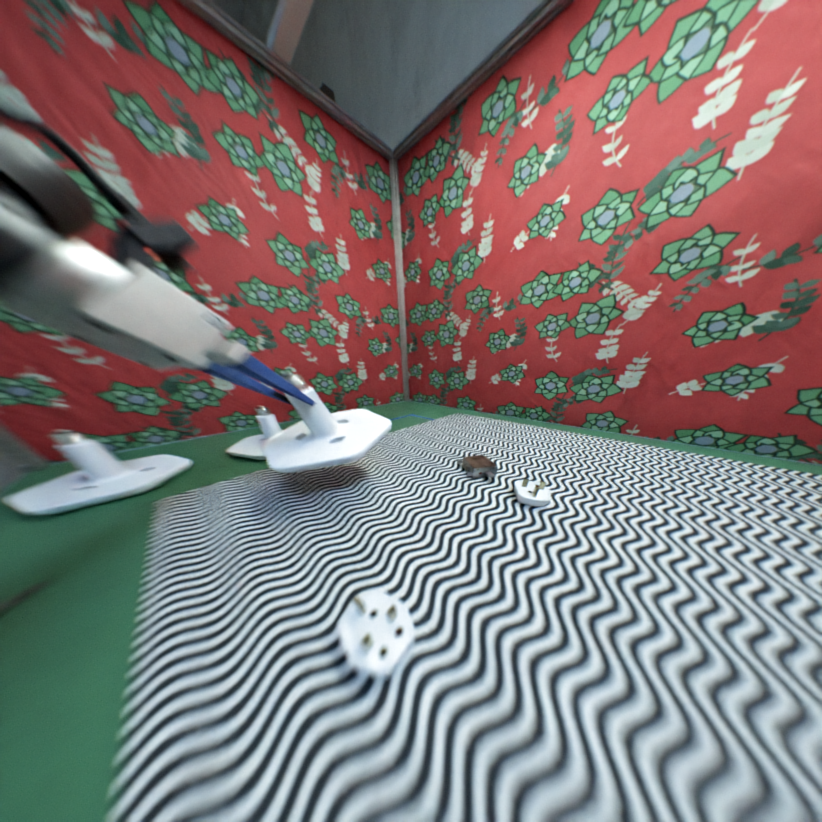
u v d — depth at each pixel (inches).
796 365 14.69
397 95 29.52
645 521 10.53
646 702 5.00
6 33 11.57
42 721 4.88
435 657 5.81
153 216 16.57
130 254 5.39
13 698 5.22
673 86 13.50
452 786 4.05
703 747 4.42
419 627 6.47
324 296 26.54
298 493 13.16
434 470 15.70
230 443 21.64
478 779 4.11
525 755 4.35
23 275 4.25
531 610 6.87
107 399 18.31
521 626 6.46
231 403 24.21
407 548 9.20
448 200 24.11
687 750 4.39
